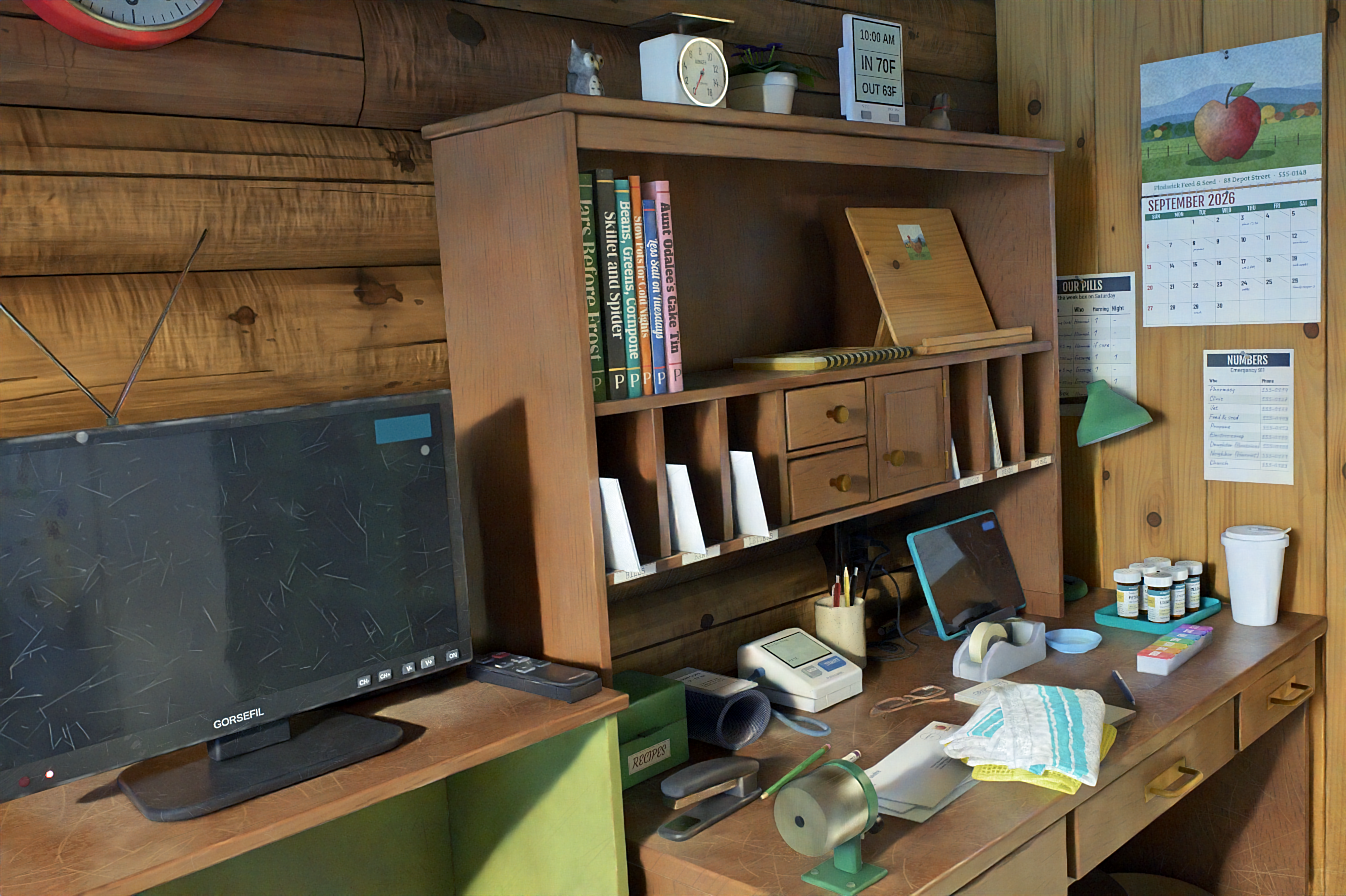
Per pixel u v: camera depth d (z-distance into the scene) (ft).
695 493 4.801
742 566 6.073
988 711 4.812
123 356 3.852
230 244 4.104
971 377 6.037
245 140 4.144
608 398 4.315
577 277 4.118
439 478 3.888
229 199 4.064
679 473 4.450
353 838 4.435
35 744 3.068
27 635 3.044
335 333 4.361
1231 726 5.555
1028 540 6.694
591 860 4.147
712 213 5.625
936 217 6.535
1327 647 6.492
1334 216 6.209
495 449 4.530
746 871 3.939
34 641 3.056
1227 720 5.518
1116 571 6.457
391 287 4.549
